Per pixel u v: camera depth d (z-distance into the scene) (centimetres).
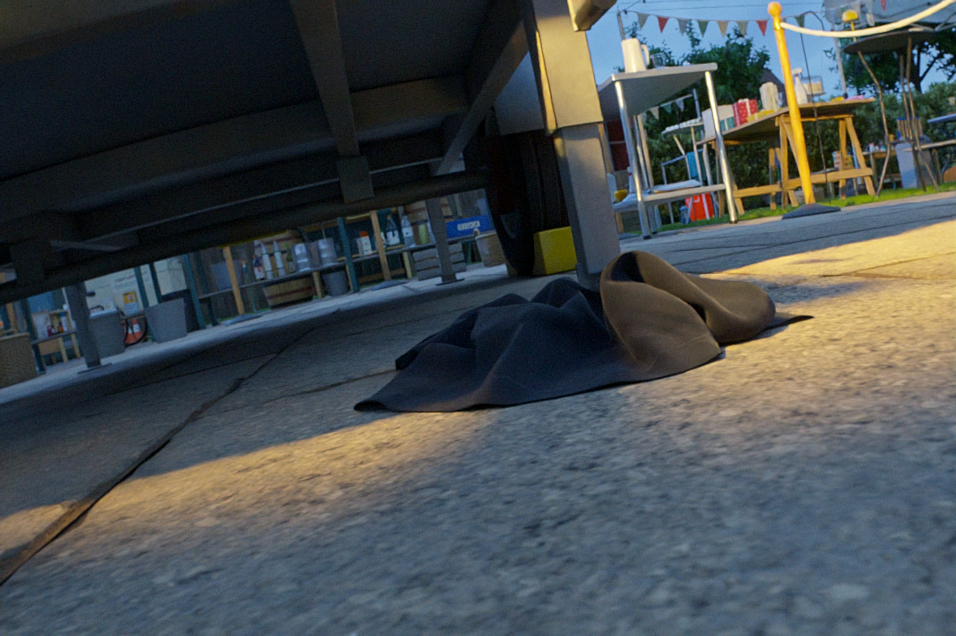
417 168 280.5
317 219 188.1
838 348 36.1
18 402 162.2
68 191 139.5
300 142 152.9
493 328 43.5
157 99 119.4
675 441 26.2
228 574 21.4
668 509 20.2
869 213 224.9
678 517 19.5
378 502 25.8
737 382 33.1
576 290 46.3
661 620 14.6
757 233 208.1
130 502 32.9
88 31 65.1
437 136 224.5
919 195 404.7
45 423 86.6
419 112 155.3
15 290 169.7
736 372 35.2
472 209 1361.6
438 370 46.7
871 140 1549.8
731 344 42.6
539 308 42.6
